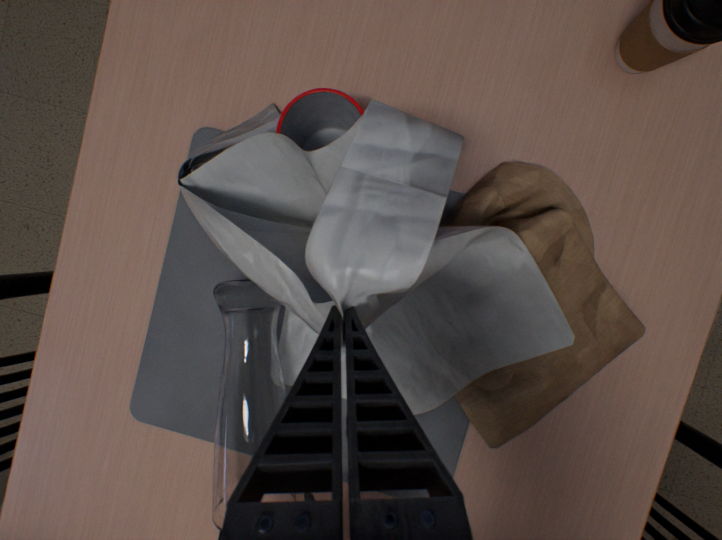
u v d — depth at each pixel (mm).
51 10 1205
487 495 468
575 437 458
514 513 467
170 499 493
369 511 119
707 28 326
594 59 434
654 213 439
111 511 499
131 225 476
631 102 434
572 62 435
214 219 365
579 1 431
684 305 442
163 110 466
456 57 442
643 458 455
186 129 465
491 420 454
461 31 440
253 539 114
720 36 333
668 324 445
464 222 411
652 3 359
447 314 417
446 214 450
